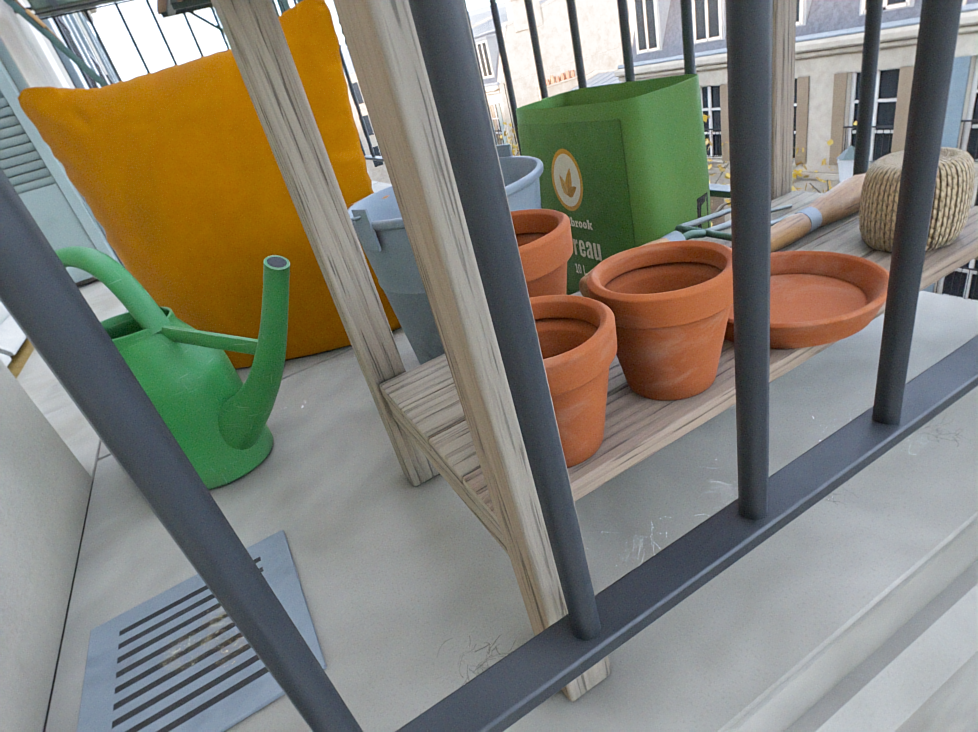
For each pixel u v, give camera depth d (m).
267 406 0.572
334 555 0.495
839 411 0.496
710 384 0.367
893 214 0.444
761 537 0.285
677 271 0.381
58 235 1.726
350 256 0.440
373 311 0.465
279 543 0.519
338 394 0.752
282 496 0.587
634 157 0.620
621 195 0.650
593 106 0.629
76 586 0.544
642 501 0.462
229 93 0.703
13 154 1.619
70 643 0.481
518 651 0.260
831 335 0.370
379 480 0.571
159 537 0.578
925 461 0.427
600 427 0.332
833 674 0.349
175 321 0.598
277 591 0.469
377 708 0.365
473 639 0.391
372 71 0.179
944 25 0.226
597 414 0.322
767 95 0.193
